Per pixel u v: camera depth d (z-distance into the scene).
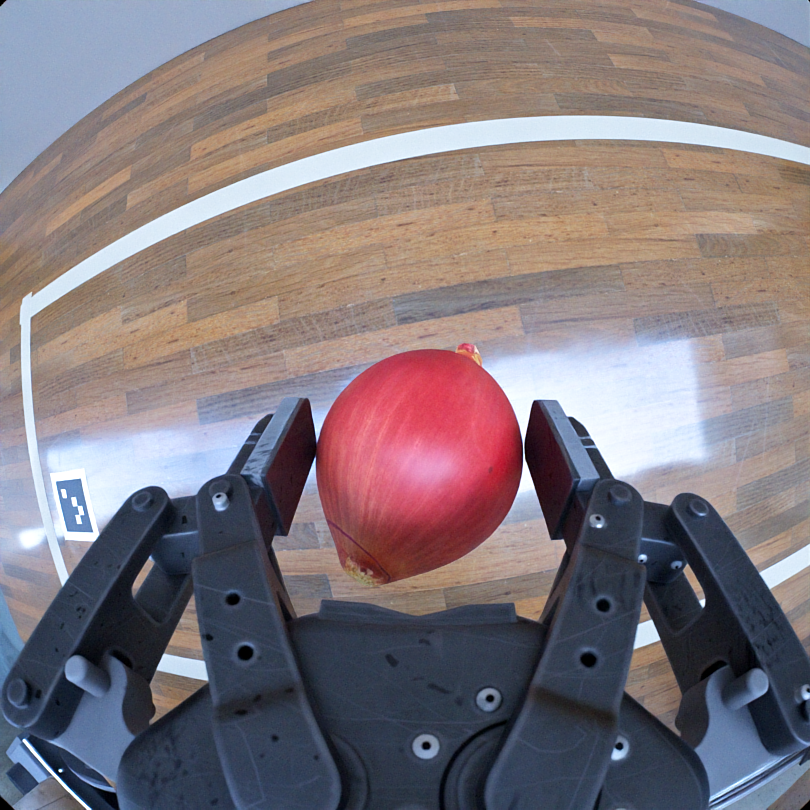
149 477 0.298
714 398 0.246
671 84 0.242
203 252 0.291
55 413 0.315
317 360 0.279
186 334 0.292
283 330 0.282
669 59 0.240
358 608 0.052
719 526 0.057
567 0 0.250
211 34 0.289
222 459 0.289
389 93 0.273
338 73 0.278
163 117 0.300
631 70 0.247
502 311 0.265
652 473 0.253
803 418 0.233
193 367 0.291
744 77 0.226
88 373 0.307
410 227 0.272
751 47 0.219
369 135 0.275
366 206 0.275
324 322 0.279
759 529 0.239
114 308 0.303
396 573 0.097
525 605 0.264
